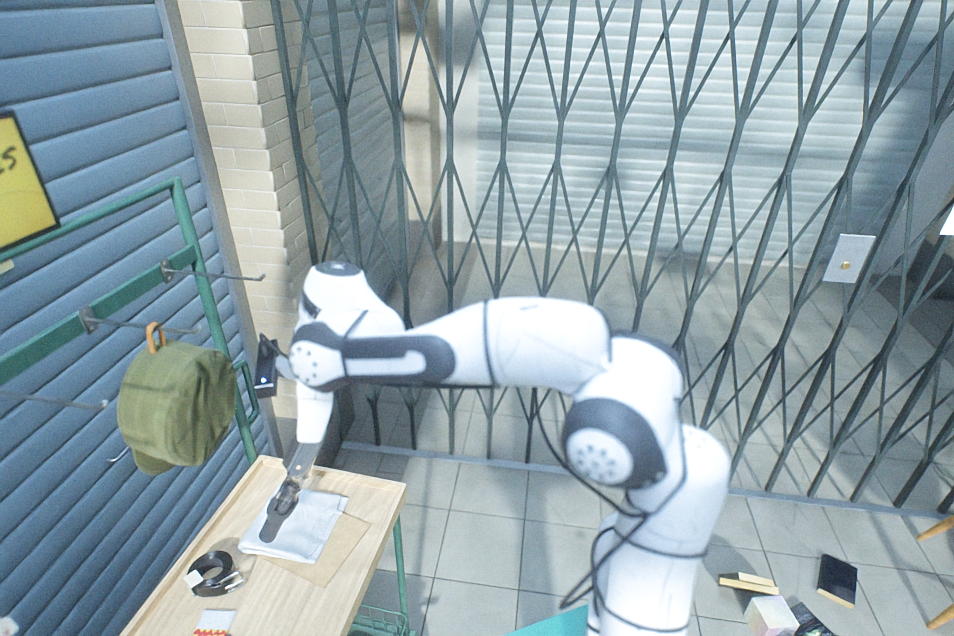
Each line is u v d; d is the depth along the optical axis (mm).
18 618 1169
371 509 1262
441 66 3804
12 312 1090
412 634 1647
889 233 1659
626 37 3531
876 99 1478
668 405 603
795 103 3593
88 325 840
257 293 1909
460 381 681
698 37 1457
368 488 1314
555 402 2804
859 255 1697
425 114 3645
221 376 902
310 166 1927
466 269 4066
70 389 1245
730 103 3647
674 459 605
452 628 1819
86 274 1259
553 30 3565
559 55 3638
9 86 1040
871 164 3725
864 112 1493
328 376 720
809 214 3963
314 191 1976
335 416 2396
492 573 1990
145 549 1554
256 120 1579
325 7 2370
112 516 1411
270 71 1597
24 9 1063
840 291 3894
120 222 1348
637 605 692
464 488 2319
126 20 1302
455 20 3639
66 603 1291
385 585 1942
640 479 571
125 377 810
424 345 654
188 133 1563
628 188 4044
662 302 3706
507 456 2480
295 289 1897
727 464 618
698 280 1828
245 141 1617
